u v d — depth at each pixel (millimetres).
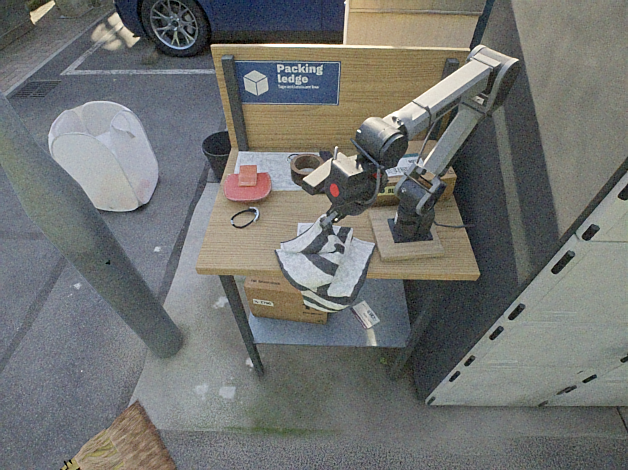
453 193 1071
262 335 1295
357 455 1332
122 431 1370
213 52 906
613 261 594
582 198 533
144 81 3380
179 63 3648
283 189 997
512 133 739
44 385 1492
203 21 3460
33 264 1923
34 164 788
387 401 1463
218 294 1804
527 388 1150
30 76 3491
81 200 910
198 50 3684
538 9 646
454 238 883
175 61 3682
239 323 1134
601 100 496
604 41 489
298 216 933
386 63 917
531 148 670
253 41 4039
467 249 860
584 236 538
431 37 1171
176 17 3475
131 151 1997
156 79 3406
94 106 1991
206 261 834
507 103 760
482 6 1076
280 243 871
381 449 1344
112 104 1980
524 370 1017
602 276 630
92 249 988
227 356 1589
